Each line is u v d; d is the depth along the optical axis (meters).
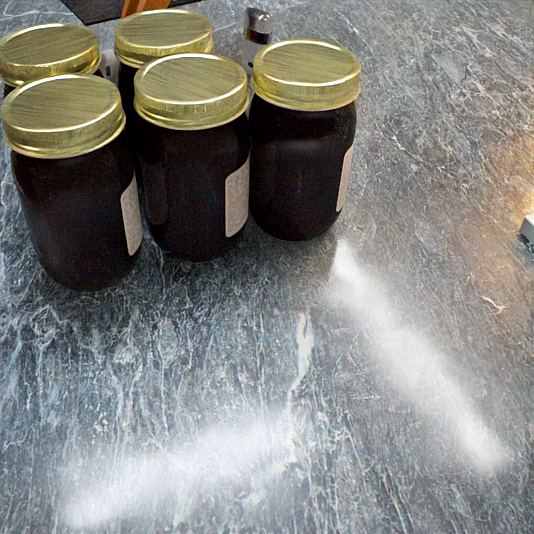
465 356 0.400
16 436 0.349
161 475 0.335
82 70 0.408
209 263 0.456
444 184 0.535
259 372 0.387
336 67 0.396
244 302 0.429
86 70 0.410
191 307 0.425
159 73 0.384
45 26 0.434
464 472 0.341
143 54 0.414
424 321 0.421
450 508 0.326
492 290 0.444
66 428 0.354
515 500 0.329
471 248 0.476
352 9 0.816
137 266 0.452
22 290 0.431
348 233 0.485
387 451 0.350
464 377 0.388
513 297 0.440
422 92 0.654
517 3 0.864
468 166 0.557
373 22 0.787
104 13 0.778
